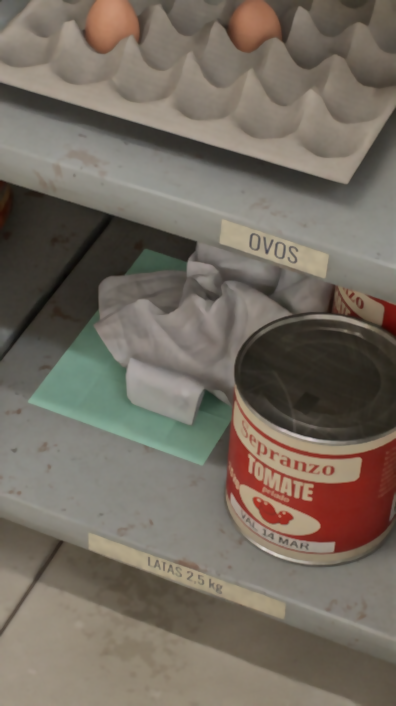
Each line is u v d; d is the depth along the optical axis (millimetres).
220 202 1194
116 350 1573
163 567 1461
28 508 1489
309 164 1183
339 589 1431
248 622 1590
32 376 1604
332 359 1422
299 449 1359
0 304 1677
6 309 1671
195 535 1468
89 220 1780
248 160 1231
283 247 1180
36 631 1571
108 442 1545
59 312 1672
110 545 1473
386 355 1427
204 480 1516
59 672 1539
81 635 1570
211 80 1280
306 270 1184
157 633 1576
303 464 1369
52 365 1616
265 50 1271
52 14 1326
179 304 1559
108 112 1218
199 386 1519
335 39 1303
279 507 1412
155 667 1548
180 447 1544
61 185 1231
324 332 1446
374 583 1438
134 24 1283
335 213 1190
